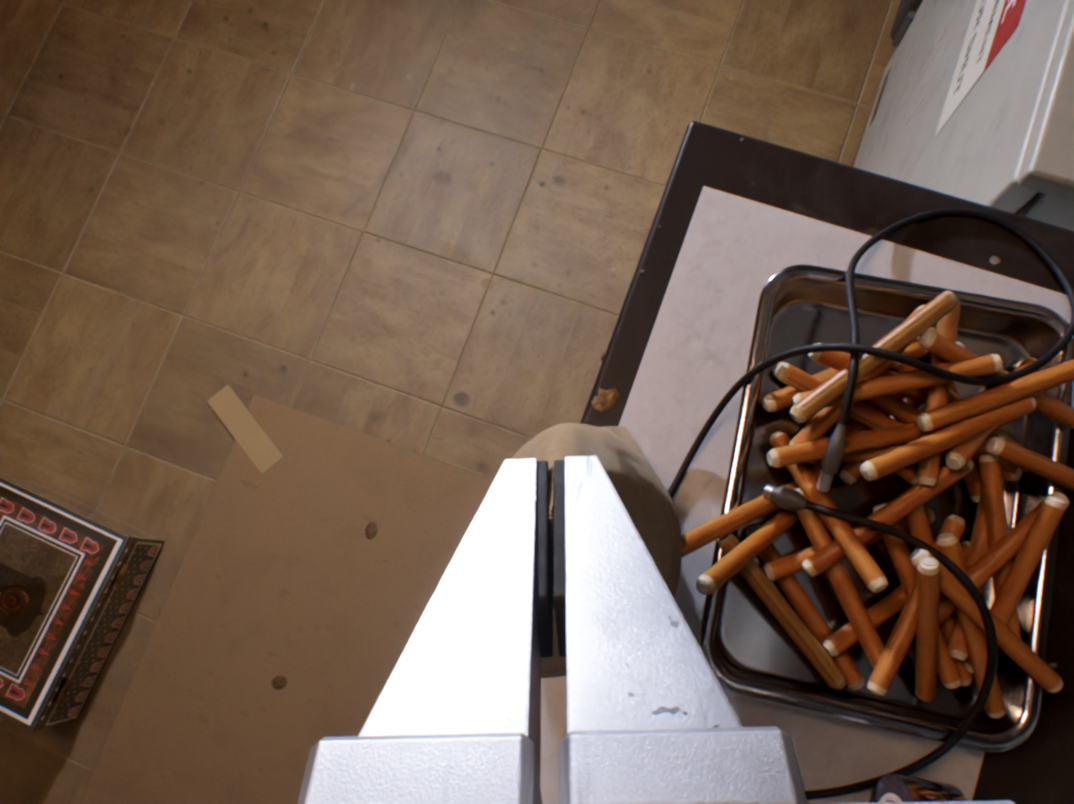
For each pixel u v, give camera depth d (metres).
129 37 1.643
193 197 1.567
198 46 1.627
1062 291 0.511
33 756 1.396
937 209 0.523
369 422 1.460
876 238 0.513
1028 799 0.460
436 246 1.512
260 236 1.542
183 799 1.361
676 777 0.103
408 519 1.418
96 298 1.543
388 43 1.597
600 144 1.525
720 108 1.520
